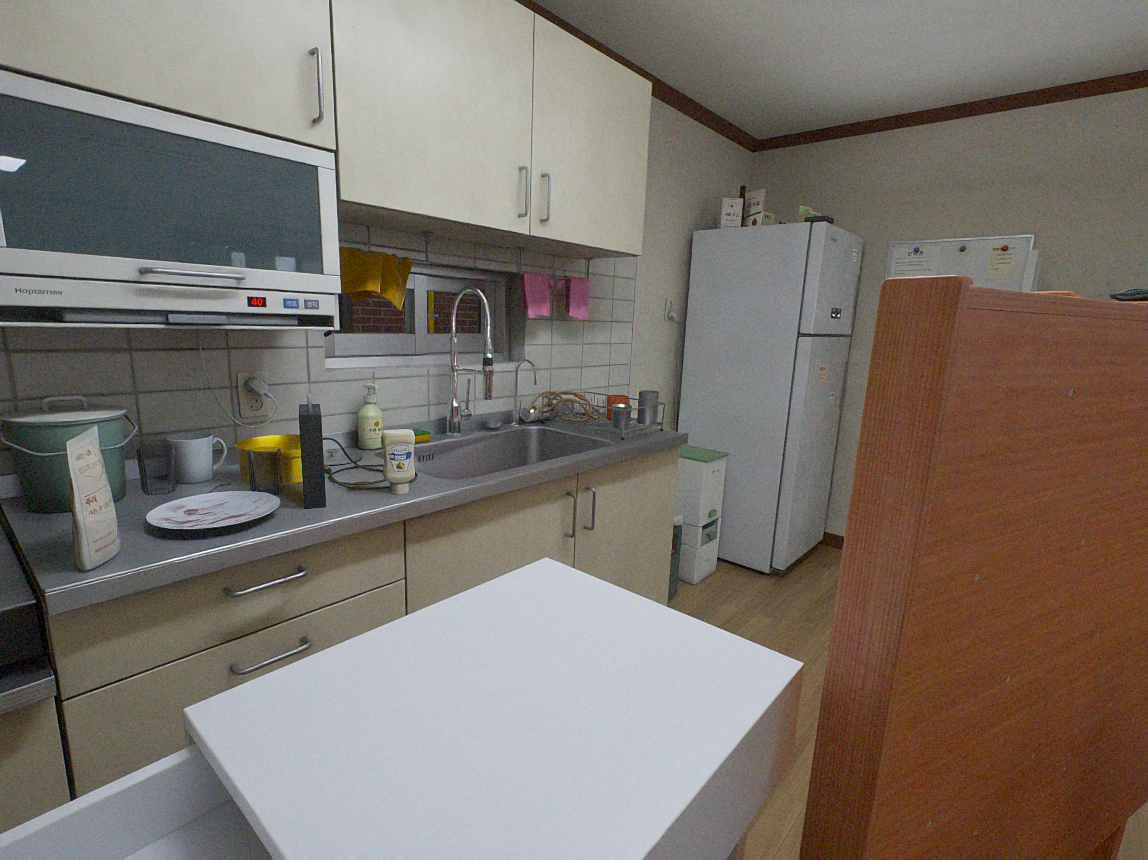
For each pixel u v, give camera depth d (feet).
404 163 4.564
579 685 2.054
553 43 5.516
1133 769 3.355
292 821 1.471
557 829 1.476
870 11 6.293
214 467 4.520
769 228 8.754
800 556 9.917
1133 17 6.249
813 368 8.835
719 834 1.811
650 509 6.853
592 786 1.615
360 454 5.419
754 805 2.047
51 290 3.161
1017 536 2.049
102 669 2.970
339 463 5.014
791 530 9.316
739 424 9.493
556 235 5.967
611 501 6.206
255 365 4.953
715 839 1.790
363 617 4.094
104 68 3.158
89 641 2.908
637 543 6.756
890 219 9.673
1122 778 3.284
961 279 1.560
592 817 1.515
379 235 5.608
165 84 3.365
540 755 1.721
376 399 5.873
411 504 4.118
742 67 7.768
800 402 8.787
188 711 1.851
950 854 2.325
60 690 2.855
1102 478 2.306
